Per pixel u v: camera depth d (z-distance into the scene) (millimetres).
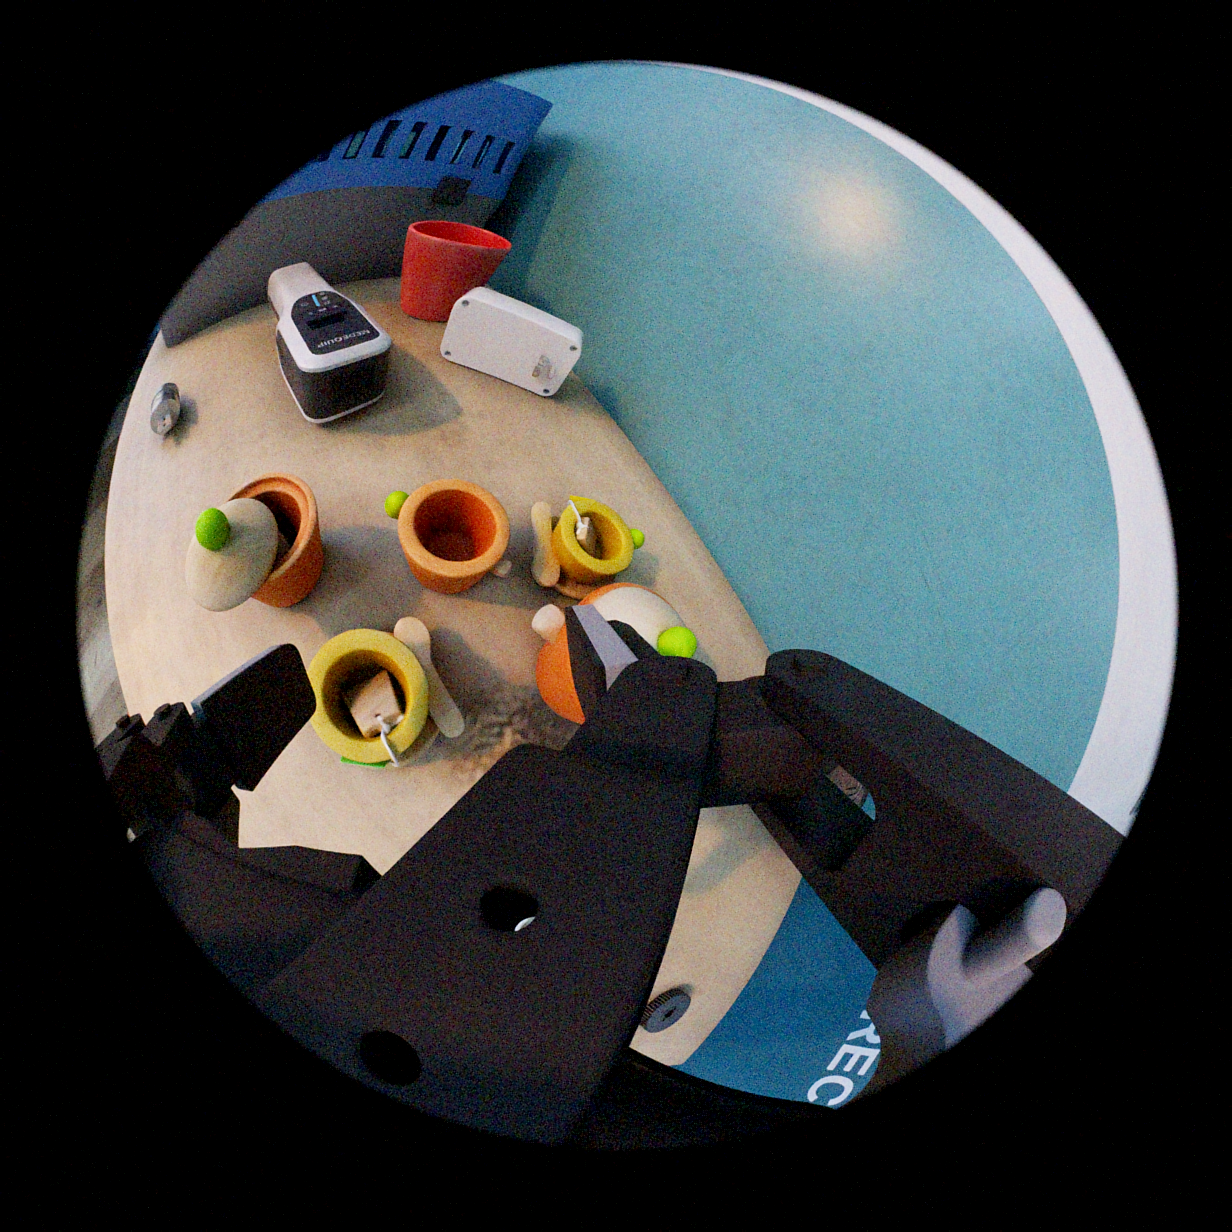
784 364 192
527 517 203
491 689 156
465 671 151
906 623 237
